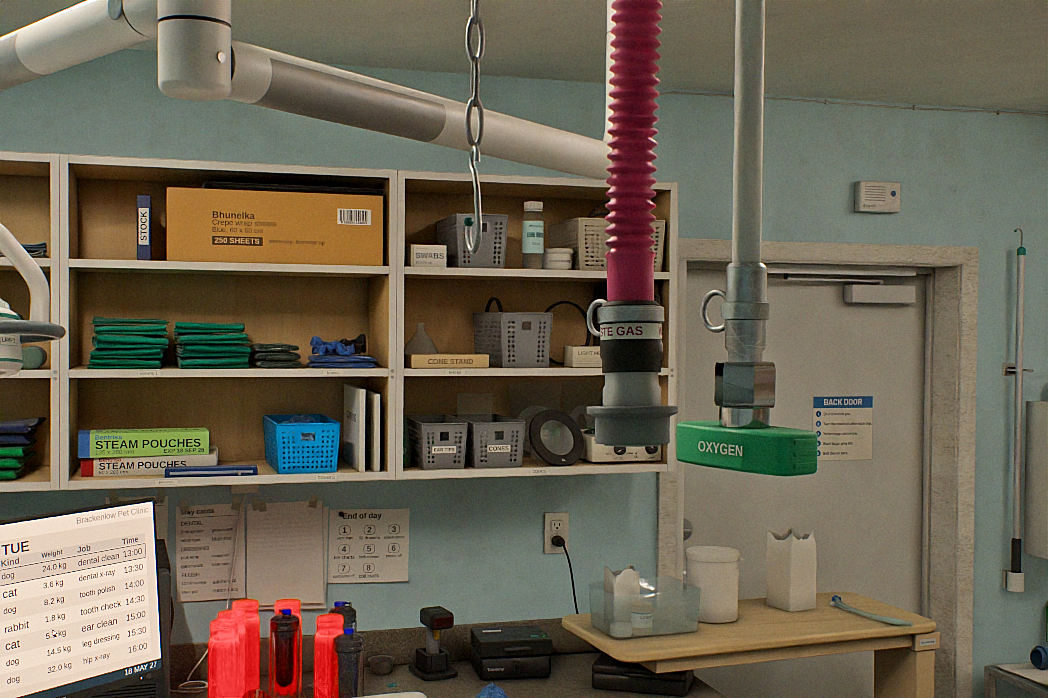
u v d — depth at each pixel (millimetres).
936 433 3826
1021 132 3775
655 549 3460
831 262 3597
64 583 2300
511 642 3105
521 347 3014
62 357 2694
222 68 928
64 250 2690
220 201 2791
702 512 3659
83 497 3016
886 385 3830
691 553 3179
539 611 3365
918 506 3874
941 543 3802
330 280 3170
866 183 3586
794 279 3651
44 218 2968
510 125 1281
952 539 3750
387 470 2915
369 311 3176
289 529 3159
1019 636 3820
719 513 3675
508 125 1278
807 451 499
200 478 2785
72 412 2820
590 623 3140
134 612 2410
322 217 2859
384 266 2894
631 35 581
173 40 915
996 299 3765
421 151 3237
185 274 3065
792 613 3274
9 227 2946
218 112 3084
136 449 2800
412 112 1136
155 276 3045
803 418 3749
